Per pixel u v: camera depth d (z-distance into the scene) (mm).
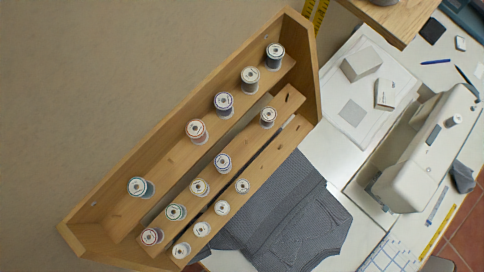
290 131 628
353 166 859
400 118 898
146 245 446
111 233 411
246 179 602
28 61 158
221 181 517
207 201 507
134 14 204
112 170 346
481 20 973
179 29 262
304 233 775
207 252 786
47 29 154
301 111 622
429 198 630
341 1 436
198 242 569
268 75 477
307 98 557
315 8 529
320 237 774
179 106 367
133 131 330
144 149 368
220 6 286
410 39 406
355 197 834
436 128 666
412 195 631
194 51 311
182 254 521
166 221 498
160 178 433
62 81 193
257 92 469
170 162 423
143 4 204
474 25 965
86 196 338
